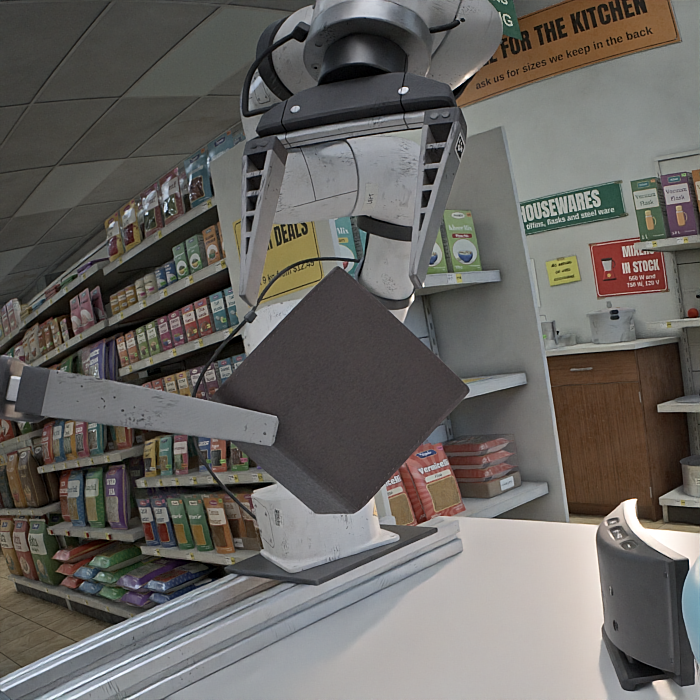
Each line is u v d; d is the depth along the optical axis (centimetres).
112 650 72.2
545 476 226.1
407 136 394.3
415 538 83.5
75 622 370.2
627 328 344.7
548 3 295.4
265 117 35.8
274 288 168.8
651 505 347.8
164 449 275.0
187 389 243.7
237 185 162.1
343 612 78.5
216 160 163.2
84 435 315.5
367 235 73.6
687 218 281.0
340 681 62.8
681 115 288.3
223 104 416.9
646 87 291.2
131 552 333.5
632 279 348.8
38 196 487.1
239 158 157.6
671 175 275.5
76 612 388.5
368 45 33.5
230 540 250.2
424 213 33.4
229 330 216.5
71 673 69.8
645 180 284.5
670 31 266.4
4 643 362.2
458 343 226.4
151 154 482.2
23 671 67.6
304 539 79.5
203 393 237.8
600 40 290.6
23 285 809.6
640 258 340.3
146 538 293.1
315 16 34.0
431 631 69.5
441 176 33.2
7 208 488.0
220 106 419.2
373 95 34.1
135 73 323.5
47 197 498.6
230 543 250.6
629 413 335.0
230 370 222.5
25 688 65.7
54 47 257.3
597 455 356.7
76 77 301.5
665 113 292.8
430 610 74.6
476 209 199.6
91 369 291.6
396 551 83.6
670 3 257.6
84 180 489.8
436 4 34.8
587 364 338.5
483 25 36.6
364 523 81.5
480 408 231.7
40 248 659.1
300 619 75.5
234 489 255.8
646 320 354.9
